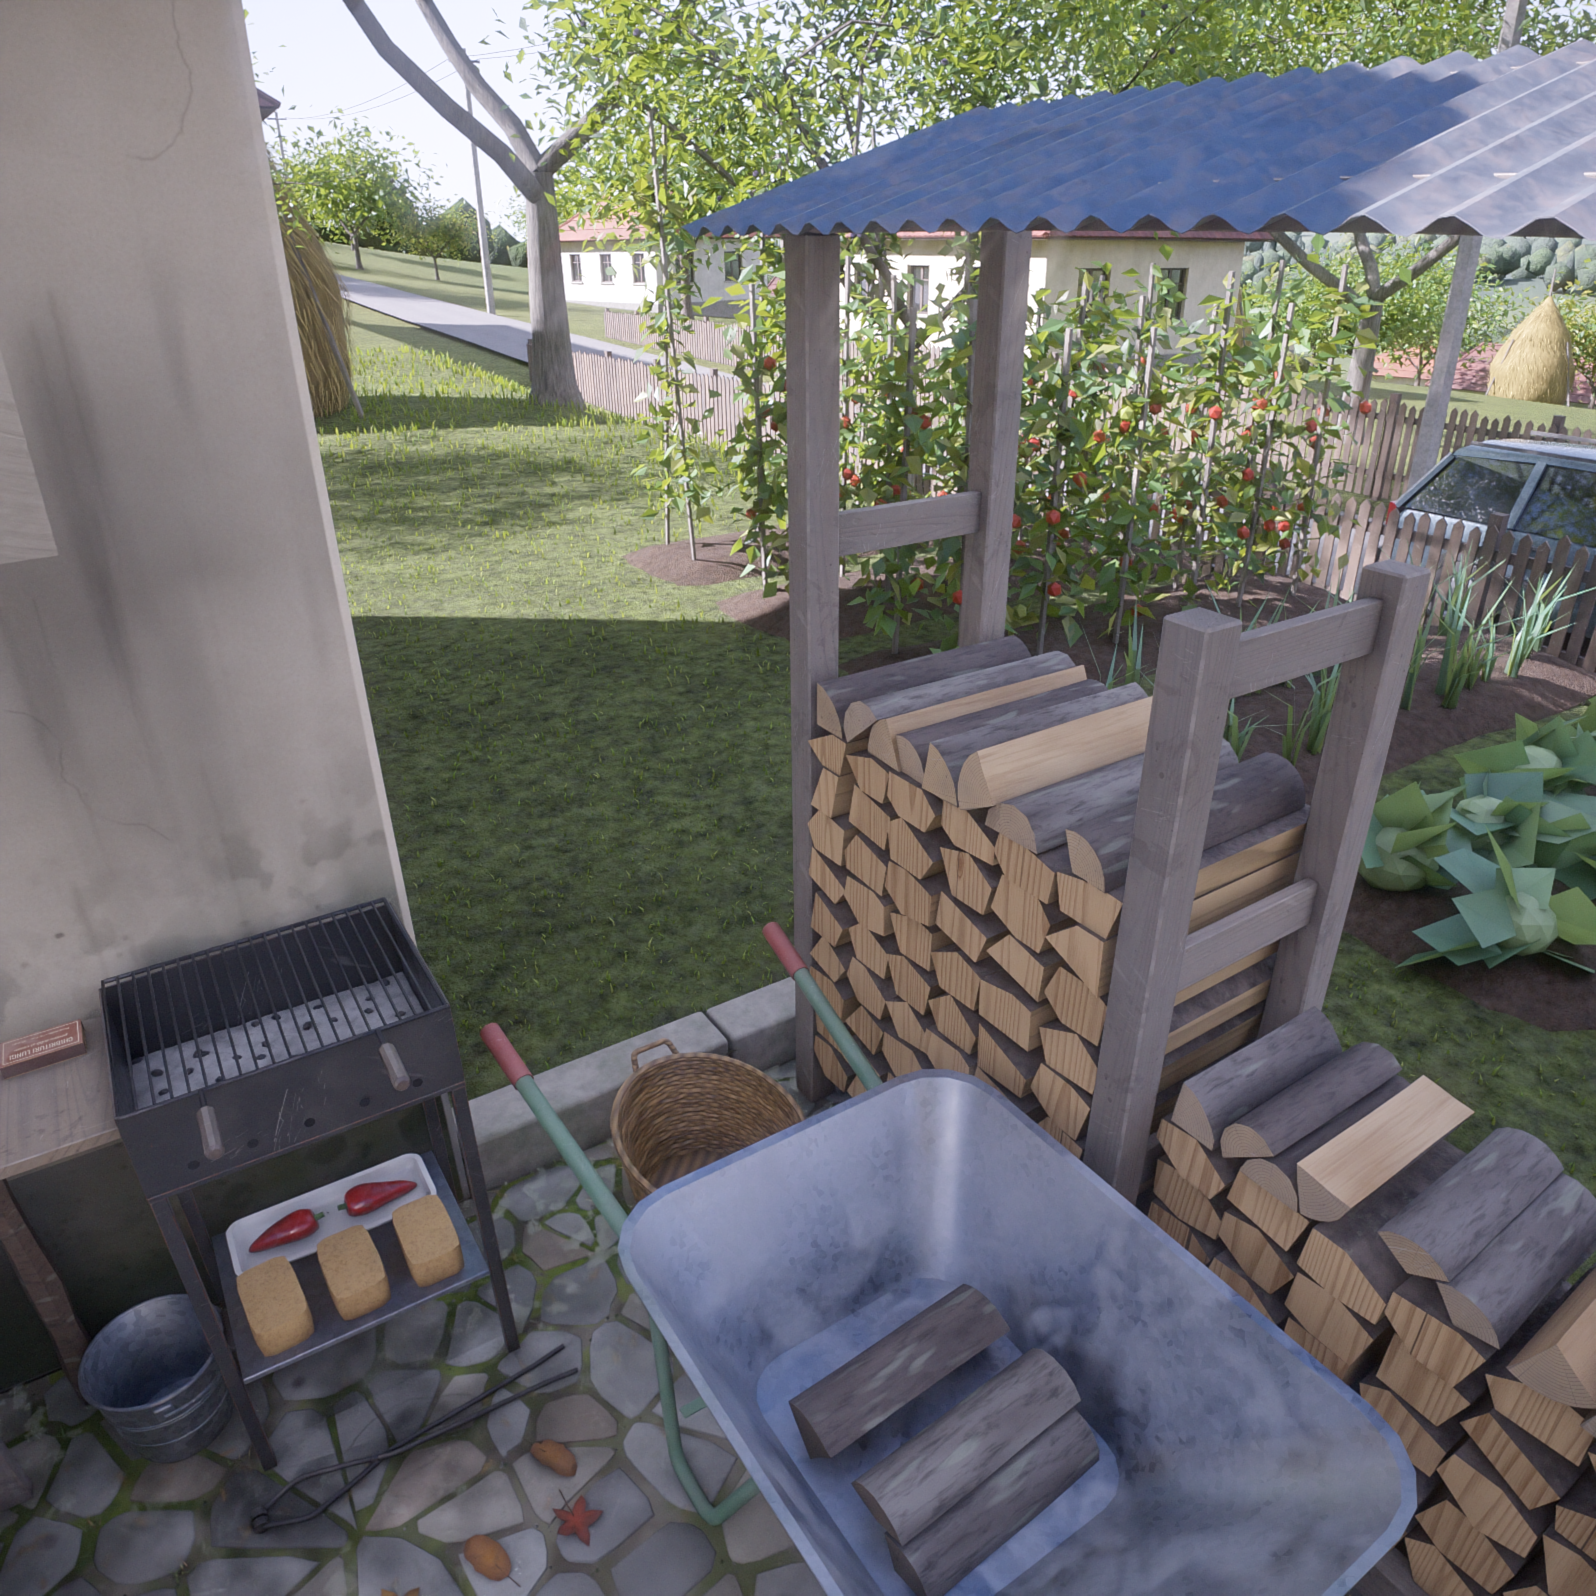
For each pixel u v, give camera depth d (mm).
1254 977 1878
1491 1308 1313
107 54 1307
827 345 1846
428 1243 1865
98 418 1455
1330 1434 1263
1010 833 1704
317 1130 1596
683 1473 1769
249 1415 1723
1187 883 1484
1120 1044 1614
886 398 5141
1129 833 1605
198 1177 1518
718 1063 2367
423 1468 1799
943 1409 1544
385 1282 1806
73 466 1459
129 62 1323
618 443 10186
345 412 12563
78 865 1655
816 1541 1174
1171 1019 1778
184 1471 1783
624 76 4721
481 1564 1653
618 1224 1664
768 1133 2333
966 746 1828
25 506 1446
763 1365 1607
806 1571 1653
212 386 1516
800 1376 1594
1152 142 1373
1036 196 1246
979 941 1855
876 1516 1354
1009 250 1973
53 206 1338
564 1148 1759
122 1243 1927
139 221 1395
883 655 4803
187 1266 1562
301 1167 2074
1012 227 1211
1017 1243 1658
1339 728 1652
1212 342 4518
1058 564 4450
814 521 1968
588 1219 2275
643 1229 1520
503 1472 1798
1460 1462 1380
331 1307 1815
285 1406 1899
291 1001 1857
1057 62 5223
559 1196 2335
